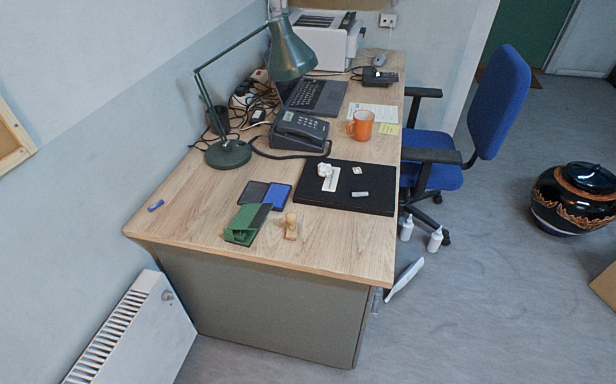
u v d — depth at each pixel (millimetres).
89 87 741
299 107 1370
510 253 1743
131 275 980
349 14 1727
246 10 1457
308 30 1563
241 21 1426
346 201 948
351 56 1627
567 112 2839
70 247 757
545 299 1546
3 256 617
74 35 686
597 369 1319
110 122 814
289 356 1364
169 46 987
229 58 1371
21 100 605
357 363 1342
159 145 1013
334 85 1524
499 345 1391
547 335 1421
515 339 1409
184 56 1067
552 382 1285
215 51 1252
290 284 949
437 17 1881
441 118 2284
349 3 1937
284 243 865
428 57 2036
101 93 775
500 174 2227
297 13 1758
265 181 1051
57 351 767
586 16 3047
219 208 962
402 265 1692
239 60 1466
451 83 2109
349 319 1009
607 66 3274
